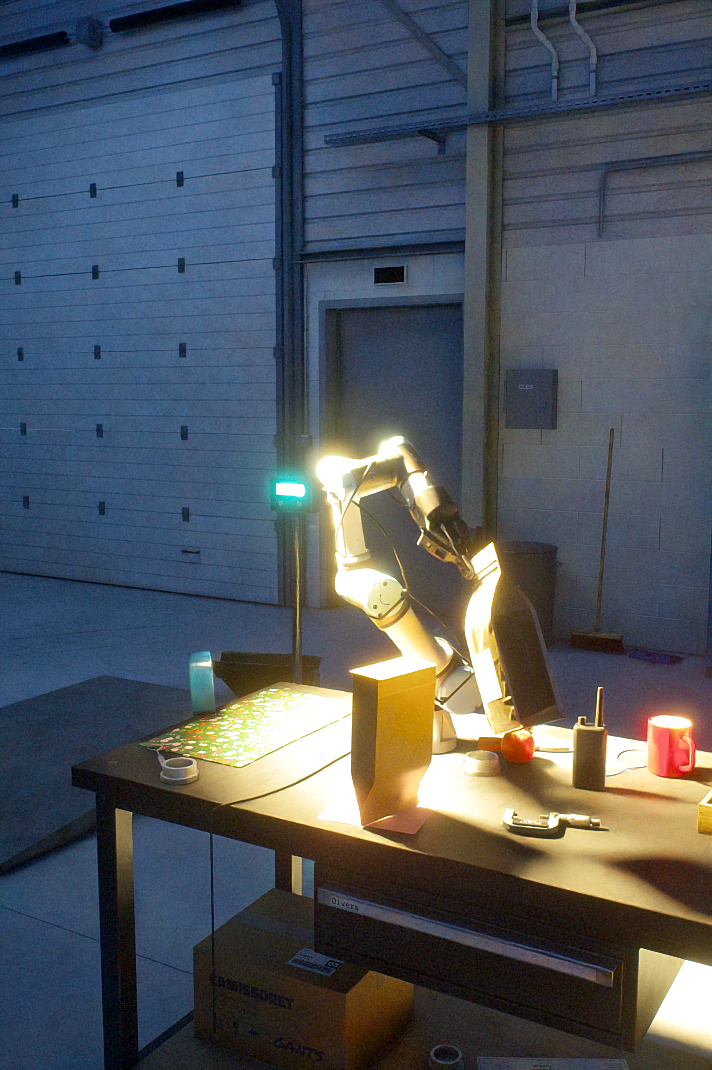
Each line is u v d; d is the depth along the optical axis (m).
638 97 5.765
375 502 7.389
